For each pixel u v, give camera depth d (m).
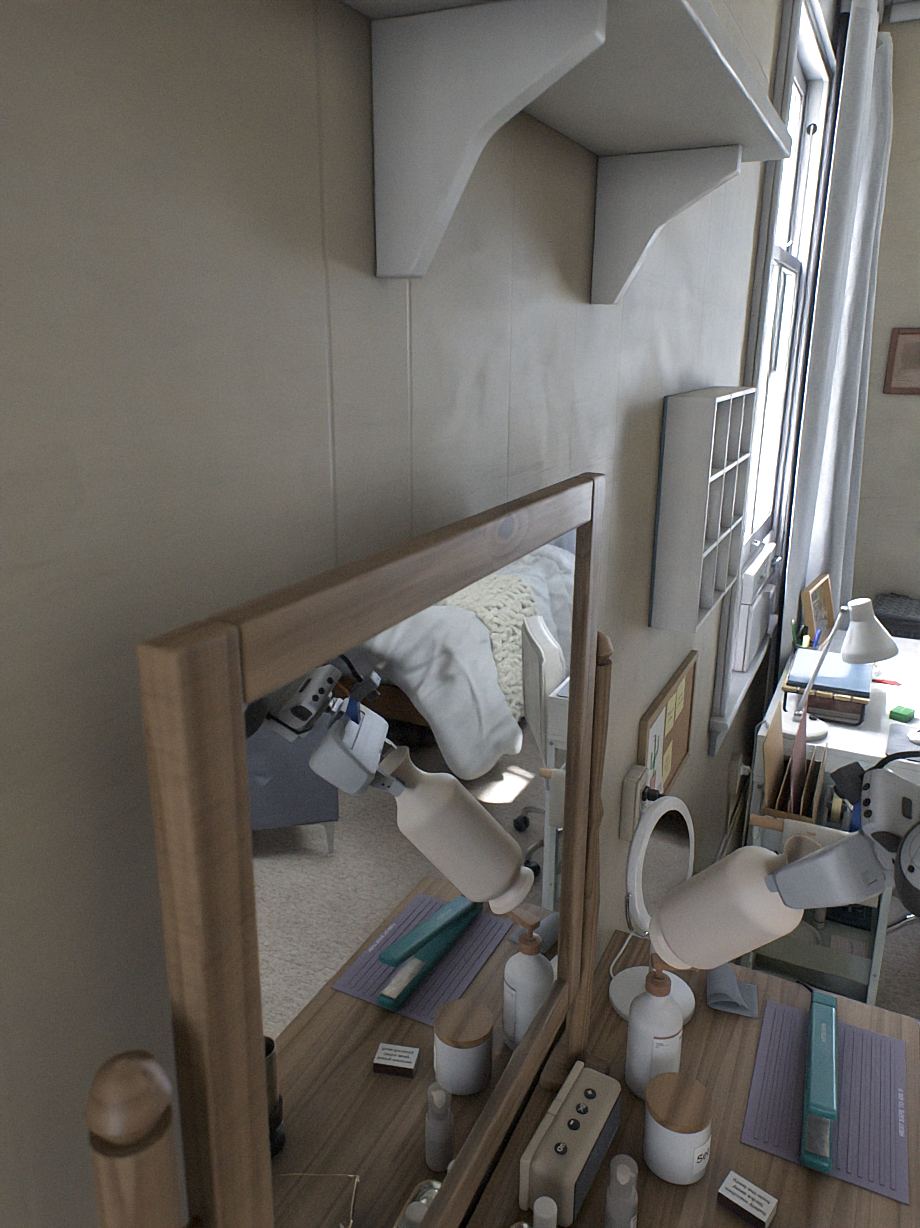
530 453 0.981
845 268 2.847
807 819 2.028
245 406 0.548
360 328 0.649
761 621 2.937
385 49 0.612
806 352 2.792
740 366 2.099
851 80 2.566
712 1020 1.354
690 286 1.546
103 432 0.454
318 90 0.573
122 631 0.482
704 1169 1.100
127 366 0.462
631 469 1.362
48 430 0.425
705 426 1.466
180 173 0.478
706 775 2.470
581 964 1.170
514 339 0.901
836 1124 1.179
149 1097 0.423
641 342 1.319
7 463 0.408
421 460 0.758
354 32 0.599
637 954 1.495
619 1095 1.138
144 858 0.521
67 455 0.436
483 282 0.821
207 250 0.503
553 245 0.961
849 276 3.085
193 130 0.483
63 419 0.432
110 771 0.488
